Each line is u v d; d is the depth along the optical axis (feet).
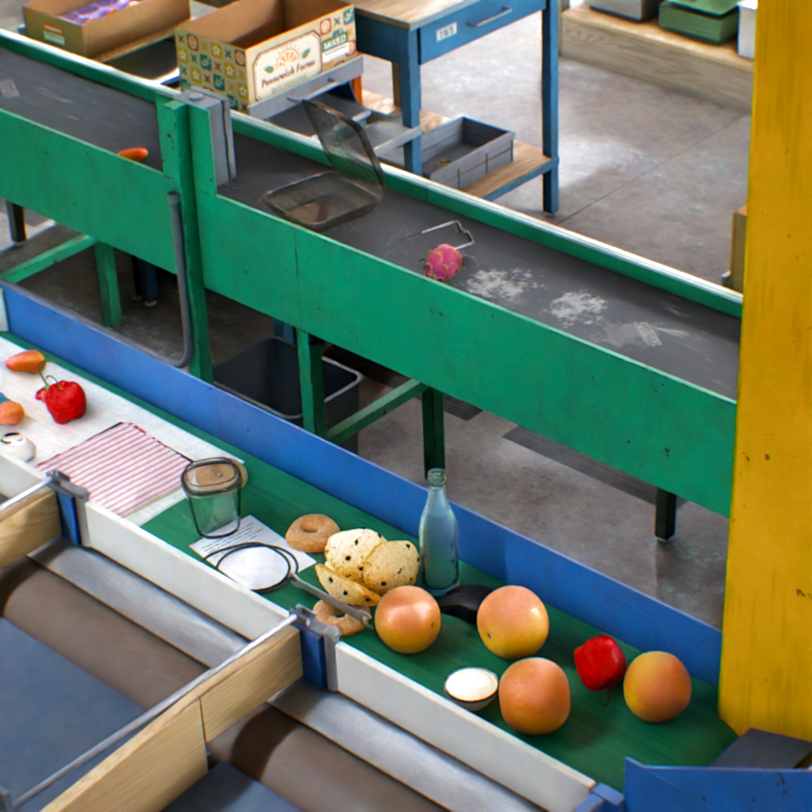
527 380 13.457
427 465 16.783
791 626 8.736
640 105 23.370
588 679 9.408
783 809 7.784
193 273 15.423
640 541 16.072
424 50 18.544
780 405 8.252
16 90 17.755
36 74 18.052
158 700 9.758
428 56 18.617
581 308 13.990
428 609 9.677
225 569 10.457
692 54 23.250
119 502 10.989
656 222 20.808
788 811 7.768
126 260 19.628
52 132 16.144
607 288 14.219
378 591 10.080
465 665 9.719
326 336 14.768
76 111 17.287
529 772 8.784
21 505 10.510
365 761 9.271
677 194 21.346
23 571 10.594
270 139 16.571
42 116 17.230
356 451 17.077
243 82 17.614
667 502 15.798
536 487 16.784
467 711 8.983
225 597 9.923
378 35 18.732
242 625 9.923
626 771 8.364
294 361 17.308
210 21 18.256
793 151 7.663
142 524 10.833
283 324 18.317
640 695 9.149
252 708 9.460
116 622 10.200
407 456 17.261
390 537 10.648
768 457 8.420
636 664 9.220
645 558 15.875
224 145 15.034
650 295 14.109
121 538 10.391
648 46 23.675
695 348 13.466
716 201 21.173
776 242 7.910
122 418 11.751
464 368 13.851
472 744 8.993
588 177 21.776
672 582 15.594
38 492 10.608
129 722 9.676
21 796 8.500
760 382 8.277
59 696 9.874
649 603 9.590
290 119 18.555
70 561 10.627
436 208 15.398
